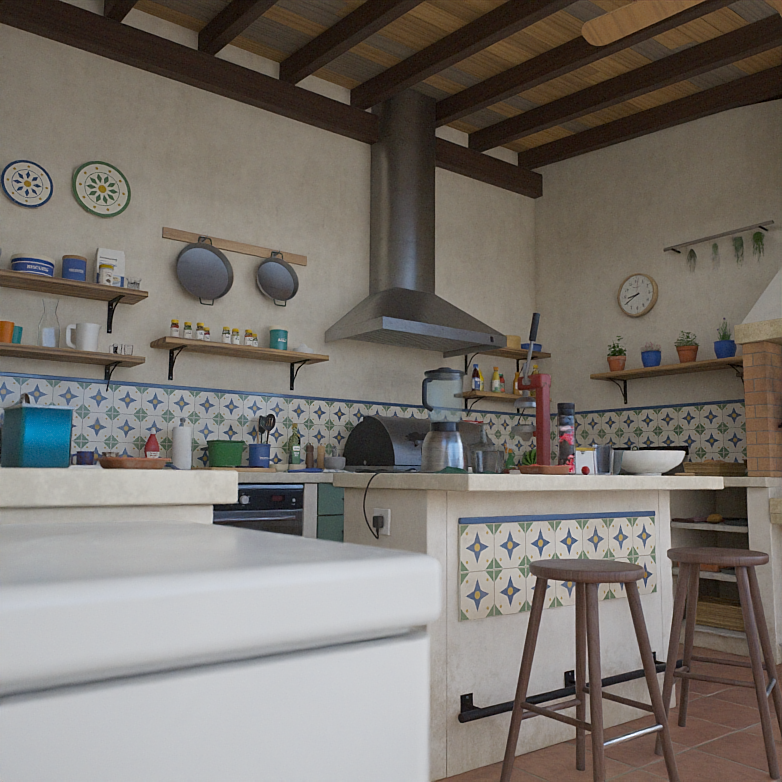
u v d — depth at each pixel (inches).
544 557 102.67
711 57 161.93
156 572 19.65
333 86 195.72
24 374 144.87
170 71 165.31
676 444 193.03
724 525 159.13
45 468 38.85
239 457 160.98
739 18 153.88
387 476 96.57
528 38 167.02
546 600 102.22
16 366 144.78
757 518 151.03
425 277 193.59
